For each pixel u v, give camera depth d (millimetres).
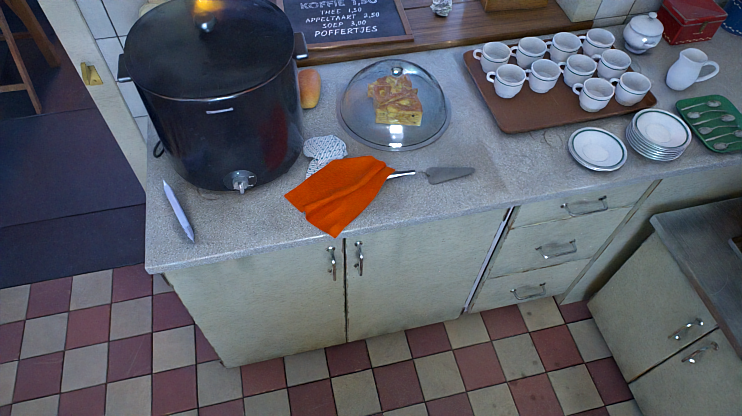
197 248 1079
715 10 1478
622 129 1314
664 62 1475
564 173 1224
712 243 1356
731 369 1273
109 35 1228
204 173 1093
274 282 1291
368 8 1542
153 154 1218
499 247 1442
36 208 2199
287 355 1739
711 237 1367
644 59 1480
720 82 1430
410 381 1814
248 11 1035
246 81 934
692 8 1481
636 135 1231
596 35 1465
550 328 1943
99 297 1969
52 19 1159
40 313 1925
